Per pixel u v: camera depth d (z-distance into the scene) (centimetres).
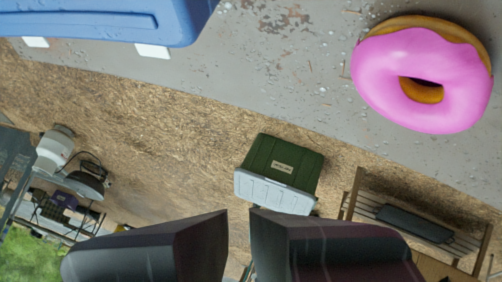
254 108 41.2
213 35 32.1
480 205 190.8
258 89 37.6
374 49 22.4
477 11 18.8
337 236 8.5
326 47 28.2
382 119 33.6
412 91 25.8
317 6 24.4
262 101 39.3
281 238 9.8
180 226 10.7
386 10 22.1
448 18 20.2
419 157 36.2
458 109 23.1
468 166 33.3
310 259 8.8
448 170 35.6
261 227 12.5
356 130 37.1
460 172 34.8
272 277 11.7
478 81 20.4
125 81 228.4
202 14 20.8
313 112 37.5
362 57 23.6
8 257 1895.5
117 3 20.0
